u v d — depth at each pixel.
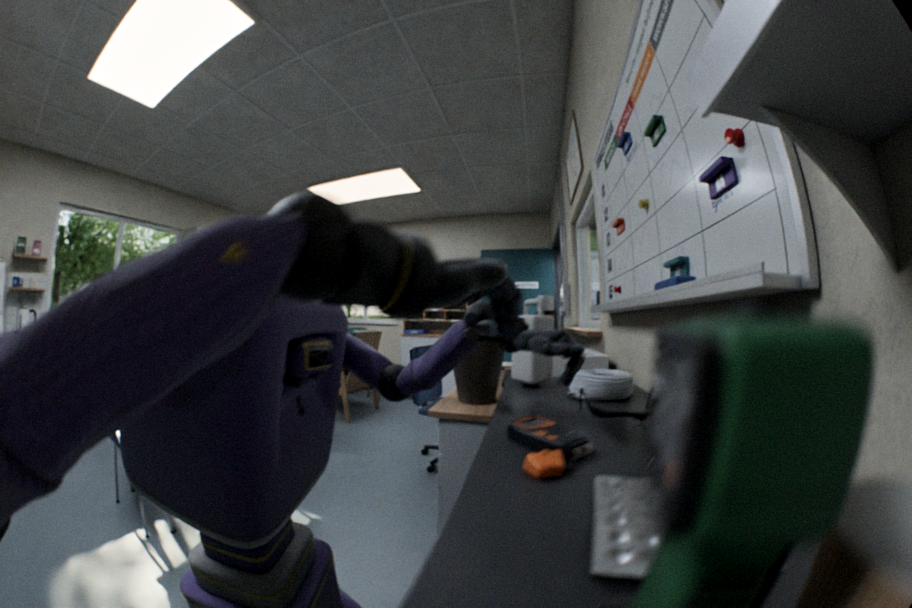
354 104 1.801
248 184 2.883
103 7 0.404
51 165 1.152
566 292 2.284
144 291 0.090
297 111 1.794
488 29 1.150
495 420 0.550
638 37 0.447
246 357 0.339
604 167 1.001
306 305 0.470
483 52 1.326
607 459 0.350
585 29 0.854
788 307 0.217
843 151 0.078
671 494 0.052
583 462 0.351
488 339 0.496
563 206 2.431
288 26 1.030
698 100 0.137
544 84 1.543
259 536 0.356
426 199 3.673
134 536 0.787
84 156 1.419
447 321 4.293
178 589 0.633
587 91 1.086
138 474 0.327
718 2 0.169
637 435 0.418
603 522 0.212
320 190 3.190
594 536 0.195
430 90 1.683
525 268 3.781
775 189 0.206
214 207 3.271
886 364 0.072
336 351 0.664
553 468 0.319
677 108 0.396
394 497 1.669
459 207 3.937
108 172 1.791
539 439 0.391
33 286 1.135
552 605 0.137
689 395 0.052
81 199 1.562
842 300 0.130
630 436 0.418
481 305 0.551
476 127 2.114
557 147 2.293
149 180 2.265
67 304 0.067
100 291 0.079
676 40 0.312
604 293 1.141
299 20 1.007
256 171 2.618
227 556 0.441
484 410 1.164
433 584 0.166
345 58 1.346
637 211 0.720
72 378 0.062
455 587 0.163
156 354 0.094
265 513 0.366
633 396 0.663
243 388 0.338
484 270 0.241
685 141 0.401
